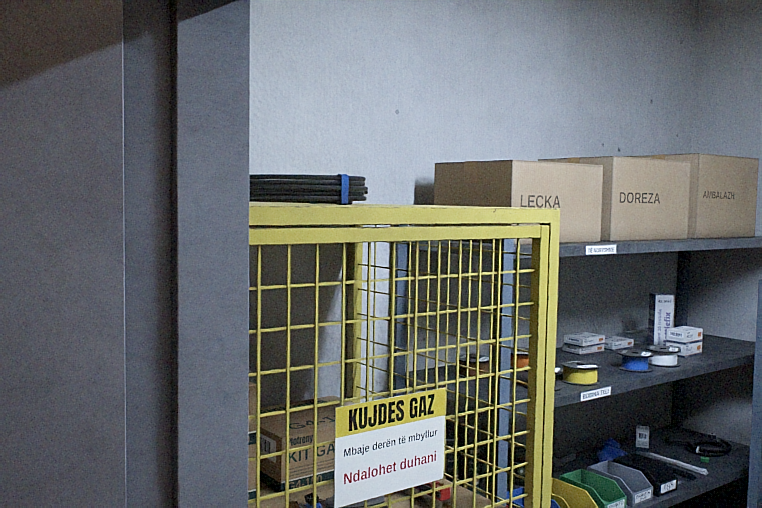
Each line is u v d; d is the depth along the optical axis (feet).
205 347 2.409
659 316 8.676
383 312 7.204
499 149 7.996
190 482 2.408
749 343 9.208
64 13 1.998
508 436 4.941
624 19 9.129
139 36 2.259
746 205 8.674
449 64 7.500
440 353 7.679
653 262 9.823
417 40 7.237
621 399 9.597
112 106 2.078
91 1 2.031
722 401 9.946
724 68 9.796
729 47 9.735
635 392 9.770
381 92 7.021
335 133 6.746
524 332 8.418
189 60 2.316
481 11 7.712
